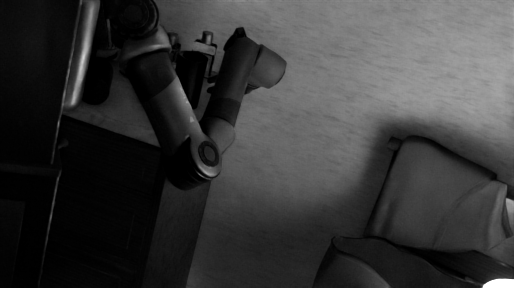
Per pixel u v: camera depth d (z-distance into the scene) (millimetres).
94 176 2769
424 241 2940
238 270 3314
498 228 2864
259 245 3271
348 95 3064
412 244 2949
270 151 3173
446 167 2890
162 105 2276
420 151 2912
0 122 2135
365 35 3001
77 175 2780
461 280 2797
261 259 3283
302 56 3064
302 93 3096
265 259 3280
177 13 3118
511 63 2925
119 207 2771
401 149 2929
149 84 2277
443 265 2977
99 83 2716
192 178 2278
